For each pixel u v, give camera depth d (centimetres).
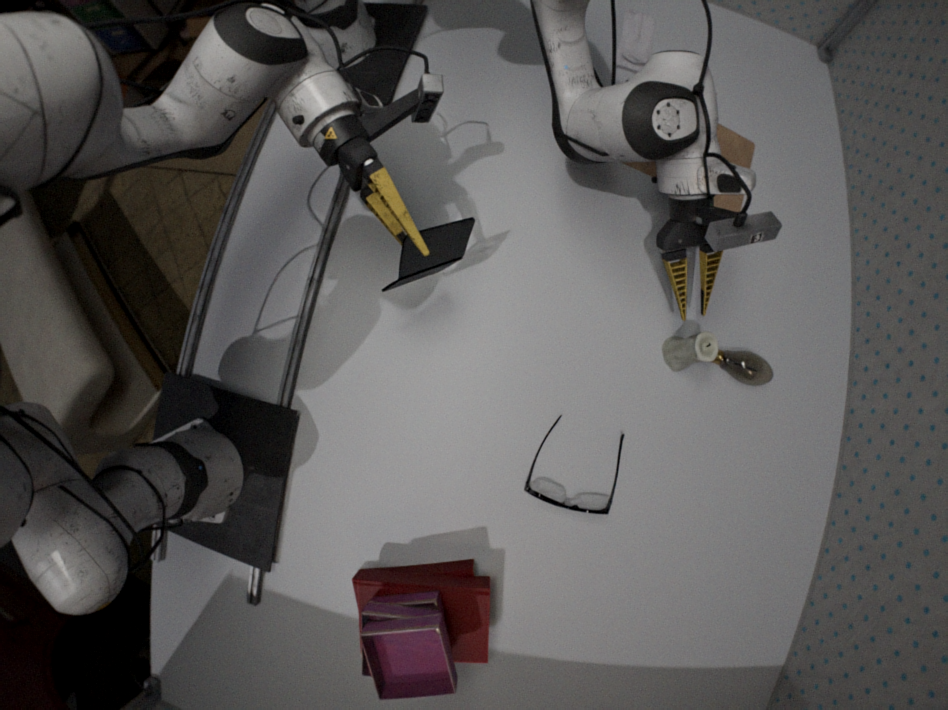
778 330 70.1
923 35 47.1
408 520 66.3
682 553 65.2
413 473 67.3
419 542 65.9
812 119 76.4
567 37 43.5
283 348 70.0
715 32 79.2
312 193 73.6
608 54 77.7
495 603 64.5
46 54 13.4
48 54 13.5
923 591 39.4
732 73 77.6
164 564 64.7
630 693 61.8
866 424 61.5
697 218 49.9
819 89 77.7
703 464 67.2
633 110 39.3
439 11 79.4
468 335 70.1
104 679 72.3
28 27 12.3
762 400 68.5
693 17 79.8
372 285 71.3
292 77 38.7
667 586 64.5
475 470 67.4
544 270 71.5
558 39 43.4
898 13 52.2
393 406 68.7
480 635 55.4
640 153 42.2
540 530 66.1
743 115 76.0
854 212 71.6
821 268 71.7
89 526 31.2
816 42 78.6
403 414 68.5
